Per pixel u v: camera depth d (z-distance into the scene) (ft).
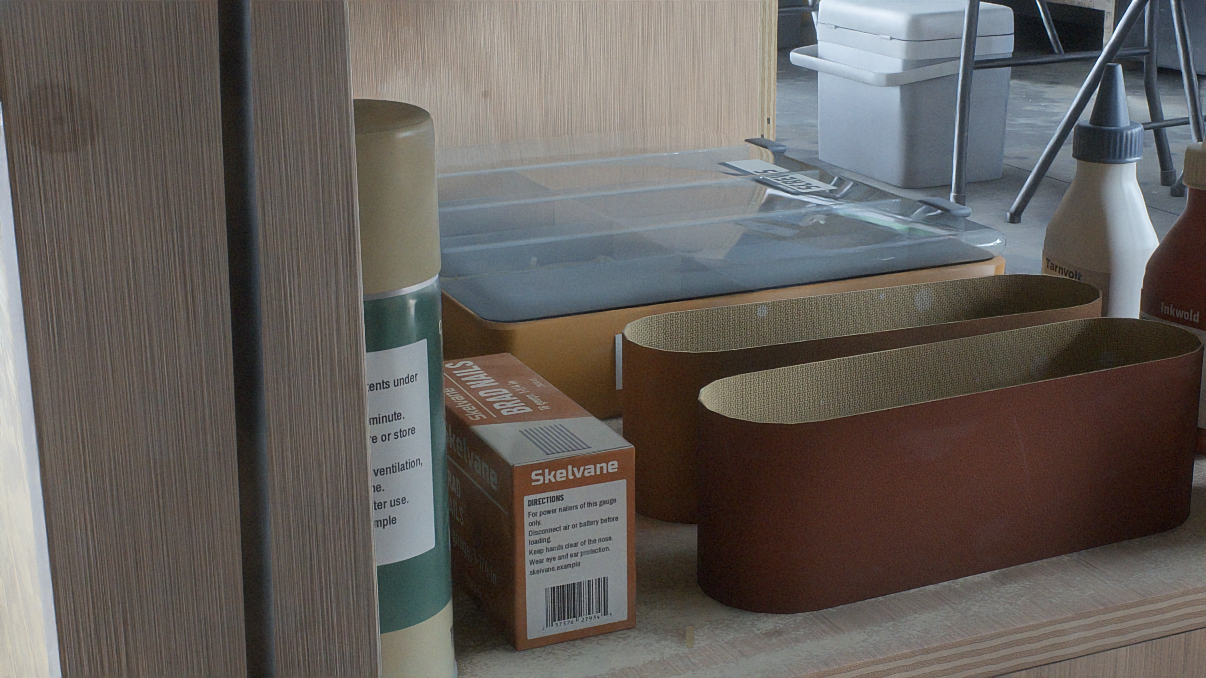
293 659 1.700
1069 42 18.264
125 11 1.488
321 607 1.697
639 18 4.288
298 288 1.608
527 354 2.856
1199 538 2.468
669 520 2.542
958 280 2.810
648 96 4.350
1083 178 2.947
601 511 2.160
